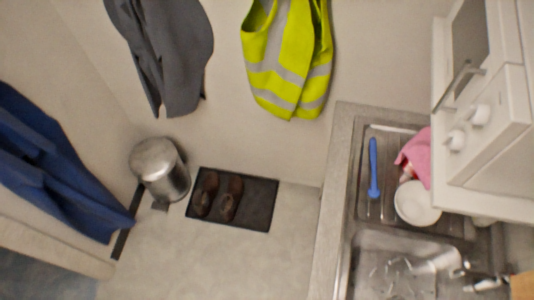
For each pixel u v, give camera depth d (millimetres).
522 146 588
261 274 2019
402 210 1221
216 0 1118
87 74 1524
